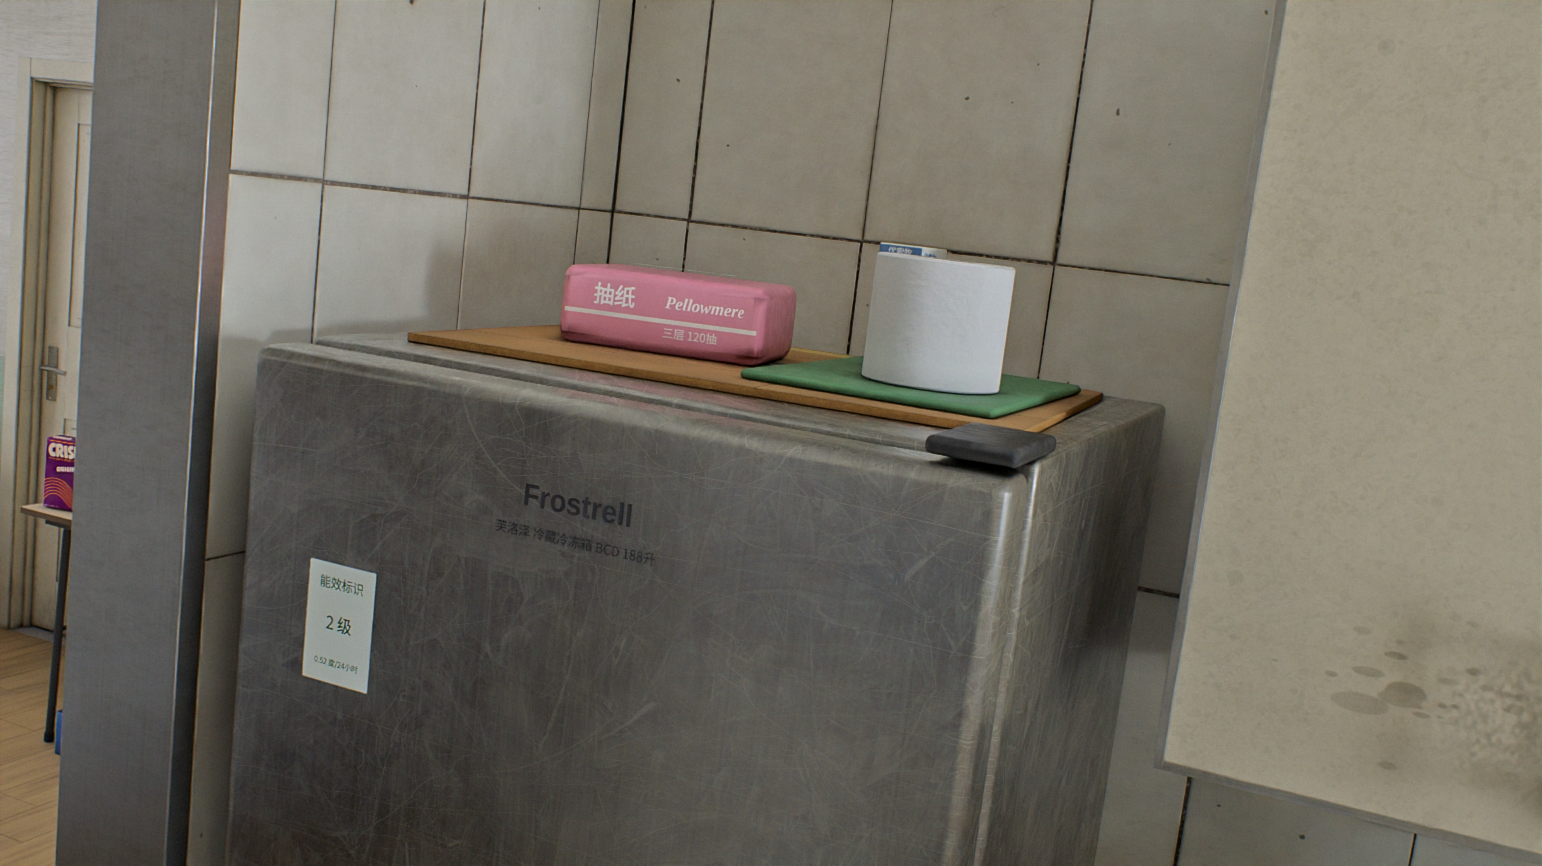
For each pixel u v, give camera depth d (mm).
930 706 888
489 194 1412
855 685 907
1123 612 1343
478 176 1392
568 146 1526
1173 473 1404
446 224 1358
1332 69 1022
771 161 1548
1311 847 1381
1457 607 1018
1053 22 1414
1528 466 993
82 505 1164
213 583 1160
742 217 1567
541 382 1058
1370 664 1044
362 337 1160
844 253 1523
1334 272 1032
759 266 1563
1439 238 1003
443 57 1314
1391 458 1027
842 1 1500
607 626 978
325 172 1200
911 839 901
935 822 893
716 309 1200
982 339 1102
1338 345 1035
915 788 897
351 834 1084
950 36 1457
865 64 1496
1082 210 1418
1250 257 1055
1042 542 960
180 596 1129
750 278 1569
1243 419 1066
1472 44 985
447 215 1357
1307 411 1048
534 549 997
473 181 1386
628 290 1217
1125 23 1387
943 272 1086
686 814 965
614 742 983
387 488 1044
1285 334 1049
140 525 1139
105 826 1184
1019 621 935
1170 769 1108
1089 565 1137
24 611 5496
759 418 990
